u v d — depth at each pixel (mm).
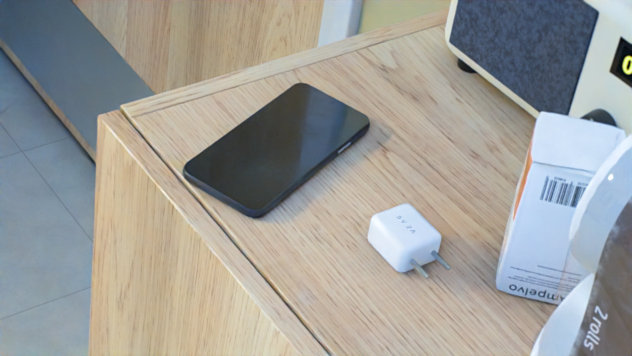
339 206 1117
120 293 1236
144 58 2081
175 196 1107
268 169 1125
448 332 1034
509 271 1054
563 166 992
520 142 1200
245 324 1059
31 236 2209
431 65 1263
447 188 1147
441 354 1017
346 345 1013
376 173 1151
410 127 1198
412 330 1031
